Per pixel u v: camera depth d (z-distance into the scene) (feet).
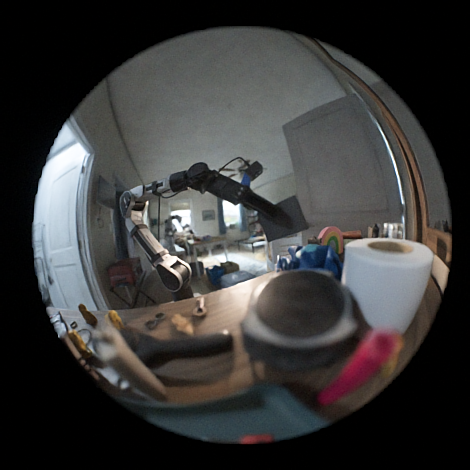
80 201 1.655
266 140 7.240
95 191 2.338
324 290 0.372
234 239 20.496
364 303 0.274
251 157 9.847
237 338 0.450
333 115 1.771
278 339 0.223
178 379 0.203
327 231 1.260
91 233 2.220
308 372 0.212
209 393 0.169
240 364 0.305
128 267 3.120
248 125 5.559
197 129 5.288
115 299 2.961
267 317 0.306
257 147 8.199
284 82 2.307
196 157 8.551
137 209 1.062
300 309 0.310
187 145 6.646
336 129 1.909
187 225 8.528
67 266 1.269
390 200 1.355
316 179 2.887
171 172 10.069
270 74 1.969
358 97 0.844
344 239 1.464
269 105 3.891
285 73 1.797
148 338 0.329
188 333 0.448
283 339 0.219
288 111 4.193
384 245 0.395
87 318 0.240
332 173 2.461
